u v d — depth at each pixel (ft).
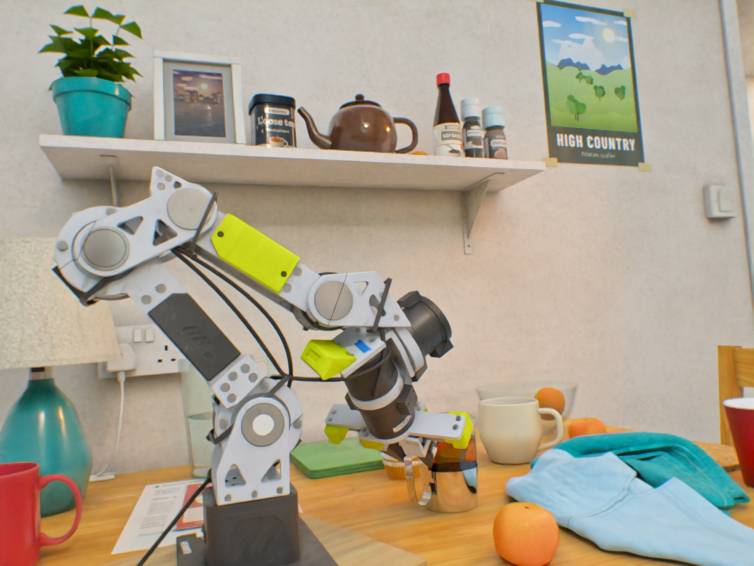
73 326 2.481
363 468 2.926
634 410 4.592
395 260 3.996
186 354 1.600
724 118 5.266
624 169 4.794
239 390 1.623
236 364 1.629
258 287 1.784
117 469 3.276
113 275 1.538
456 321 4.116
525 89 4.520
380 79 4.089
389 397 1.853
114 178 3.234
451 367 4.067
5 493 1.849
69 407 2.631
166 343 3.314
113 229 1.539
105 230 1.532
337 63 3.985
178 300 1.607
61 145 2.800
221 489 1.575
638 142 4.872
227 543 1.563
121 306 3.364
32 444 2.460
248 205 3.678
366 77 4.052
